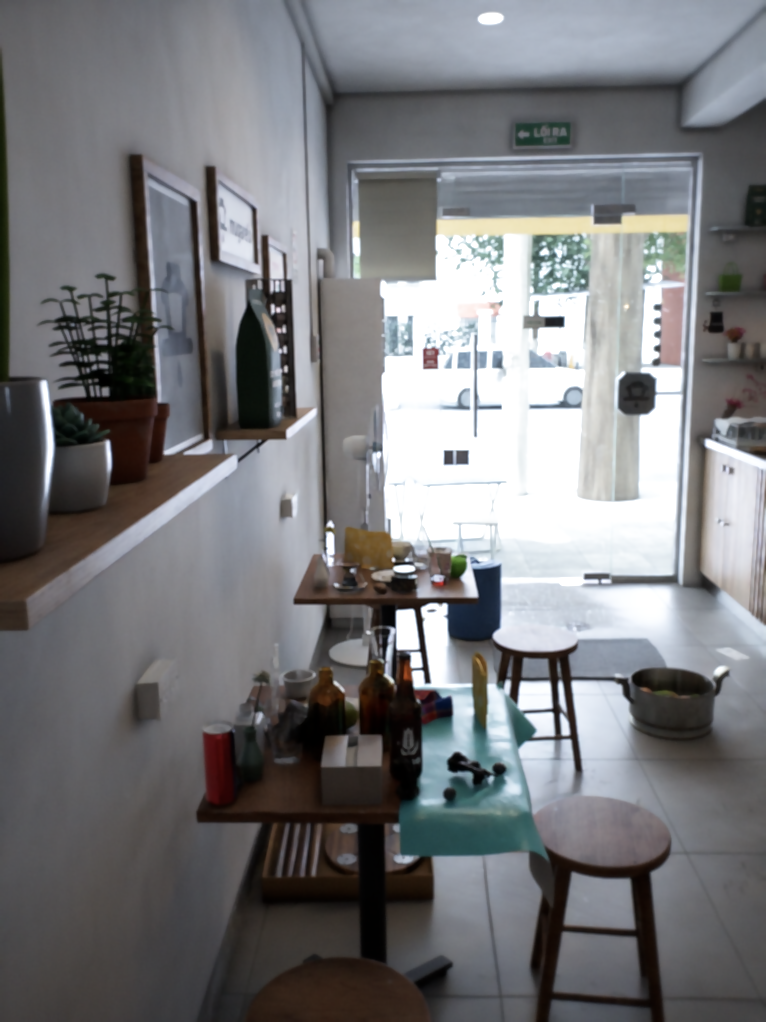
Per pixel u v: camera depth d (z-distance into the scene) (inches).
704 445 203.50
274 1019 57.59
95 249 53.72
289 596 133.36
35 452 27.30
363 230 204.83
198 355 77.26
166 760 67.80
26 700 43.72
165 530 68.09
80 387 51.12
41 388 27.64
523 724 86.95
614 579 219.23
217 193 83.09
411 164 202.64
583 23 153.73
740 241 199.79
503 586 217.24
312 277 166.92
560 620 191.42
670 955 89.09
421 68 178.71
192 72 77.69
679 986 84.89
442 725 78.54
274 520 120.02
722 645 174.94
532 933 92.65
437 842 63.36
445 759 72.33
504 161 201.87
